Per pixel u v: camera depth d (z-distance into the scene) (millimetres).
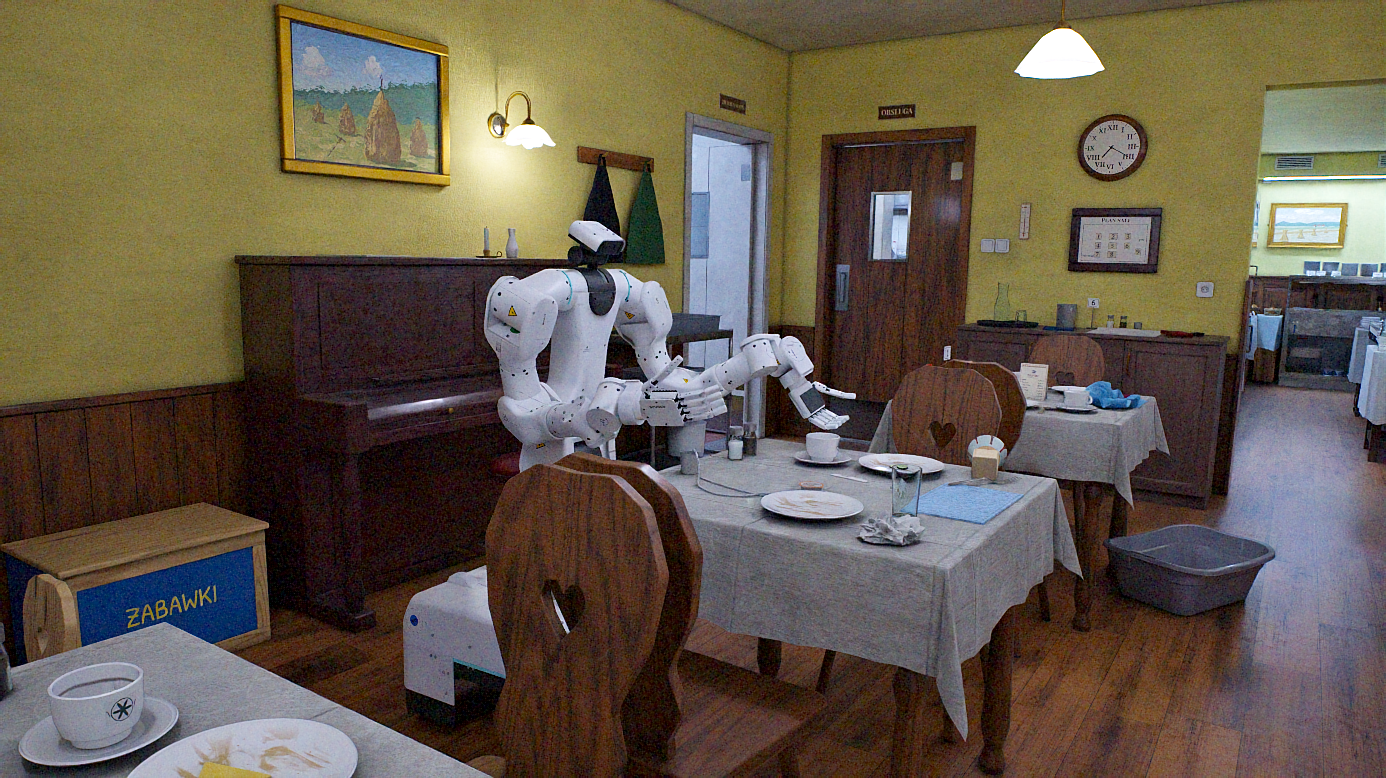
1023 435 3147
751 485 2091
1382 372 5930
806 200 6411
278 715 1009
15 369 2689
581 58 4608
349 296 3211
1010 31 5516
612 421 1938
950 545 1671
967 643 1648
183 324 3095
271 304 3096
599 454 2396
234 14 3127
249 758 903
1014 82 5539
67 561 2508
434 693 2384
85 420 2852
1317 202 10239
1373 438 6052
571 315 2221
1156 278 5228
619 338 4601
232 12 3120
